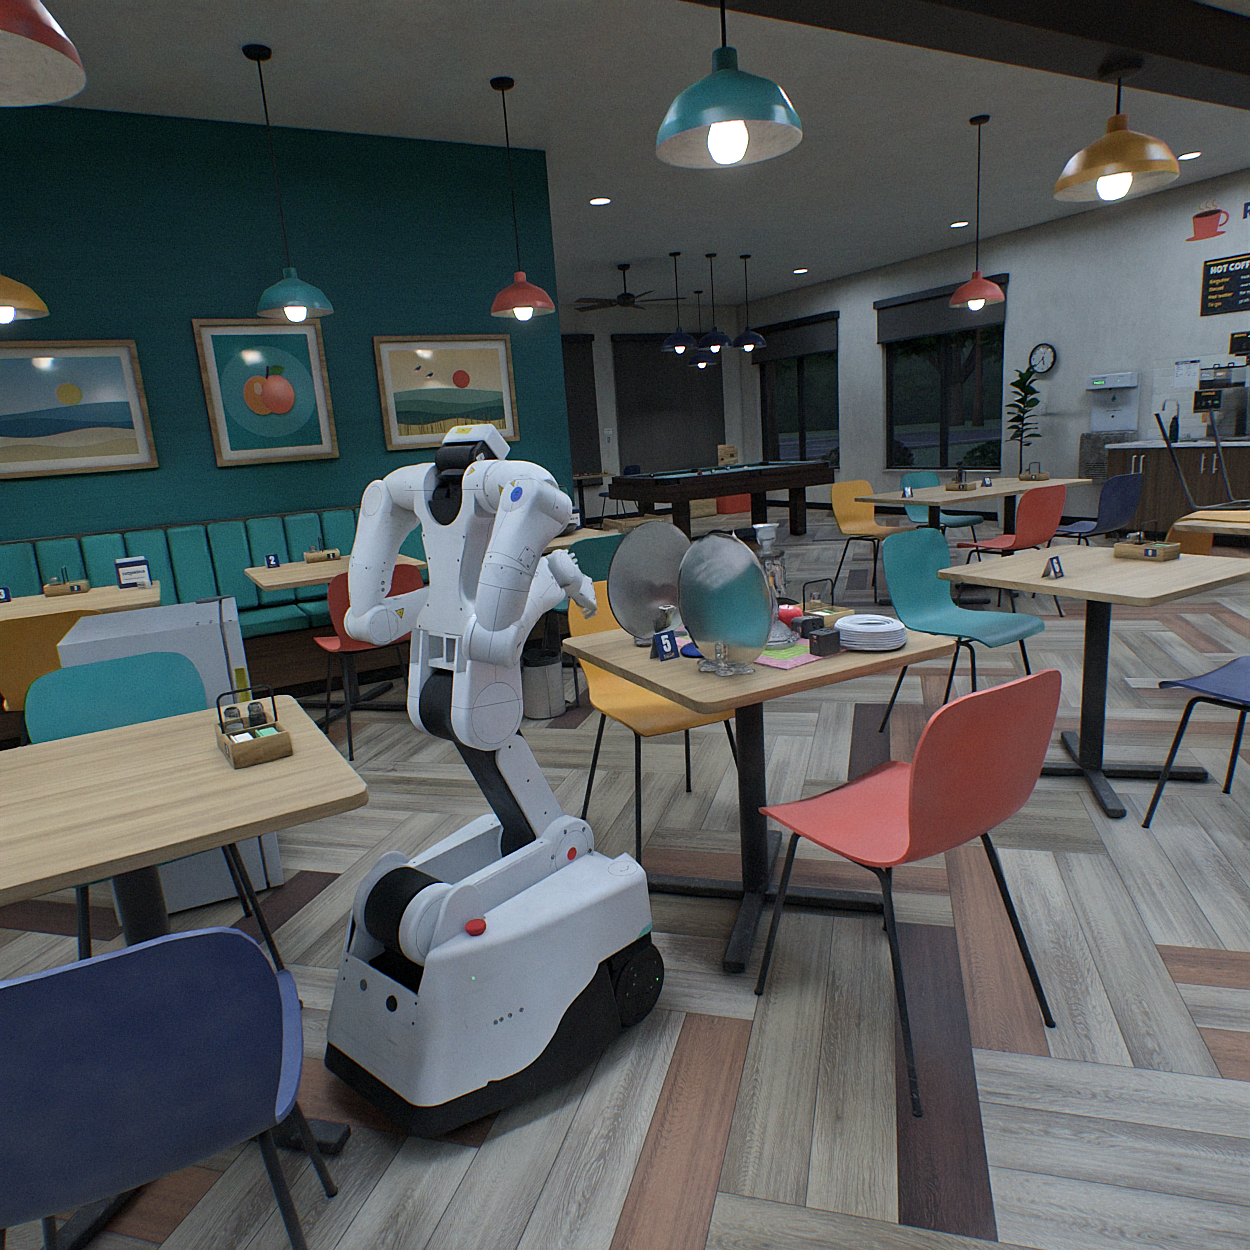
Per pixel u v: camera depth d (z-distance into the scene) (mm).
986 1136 1598
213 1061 1001
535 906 1772
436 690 1763
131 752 1746
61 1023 899
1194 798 2856
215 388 4782
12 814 1472
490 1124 1710
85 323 4459
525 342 5601
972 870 2514
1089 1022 1870
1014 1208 1451
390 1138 1693
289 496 5066
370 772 3612
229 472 4893
